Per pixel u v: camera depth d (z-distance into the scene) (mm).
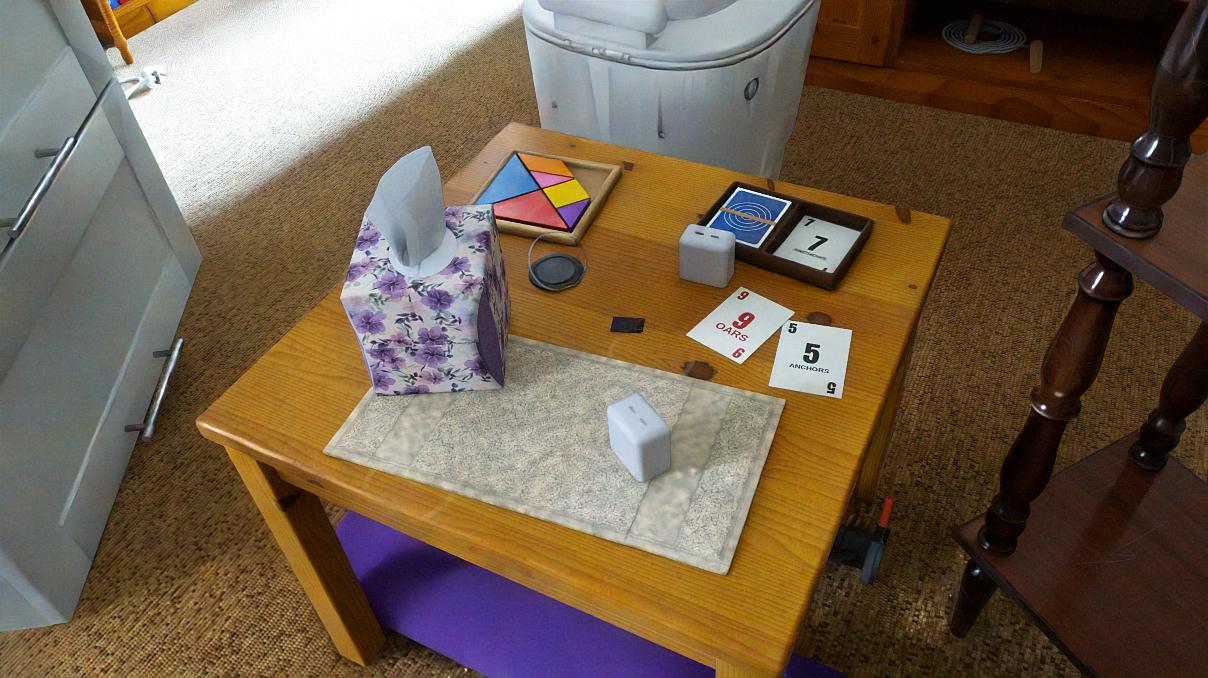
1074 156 1794
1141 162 623
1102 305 705
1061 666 1054
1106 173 1746
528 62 2221
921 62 1925
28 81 1223
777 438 750
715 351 828
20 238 1156
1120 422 1307
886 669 1064
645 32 1132
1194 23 555
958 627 1070
